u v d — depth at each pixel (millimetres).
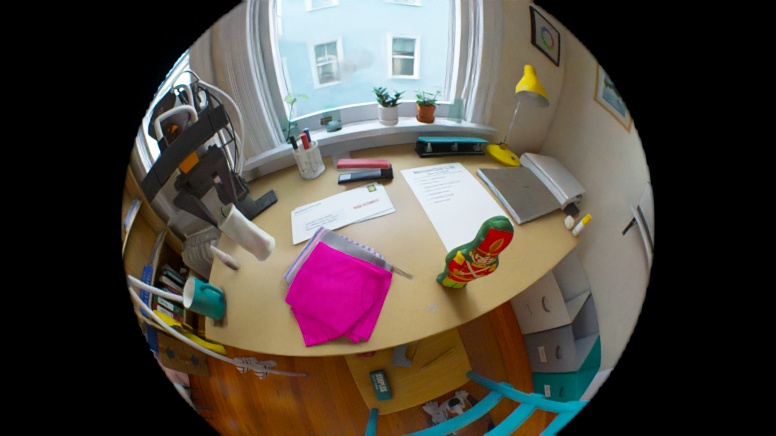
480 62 324
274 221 368
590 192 412
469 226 343
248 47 130
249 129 364
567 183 436
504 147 538
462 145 532
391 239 330
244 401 331
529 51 211
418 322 235
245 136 372
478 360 660
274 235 341
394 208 379
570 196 382
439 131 574
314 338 213
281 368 621
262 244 232
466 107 521
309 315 226
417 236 333
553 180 436
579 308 366
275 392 492
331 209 378
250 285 263
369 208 376
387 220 359
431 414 449
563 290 638
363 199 394
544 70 267
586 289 427
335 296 240
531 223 344
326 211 375
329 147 535
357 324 226
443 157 518
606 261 297
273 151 443
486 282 266
